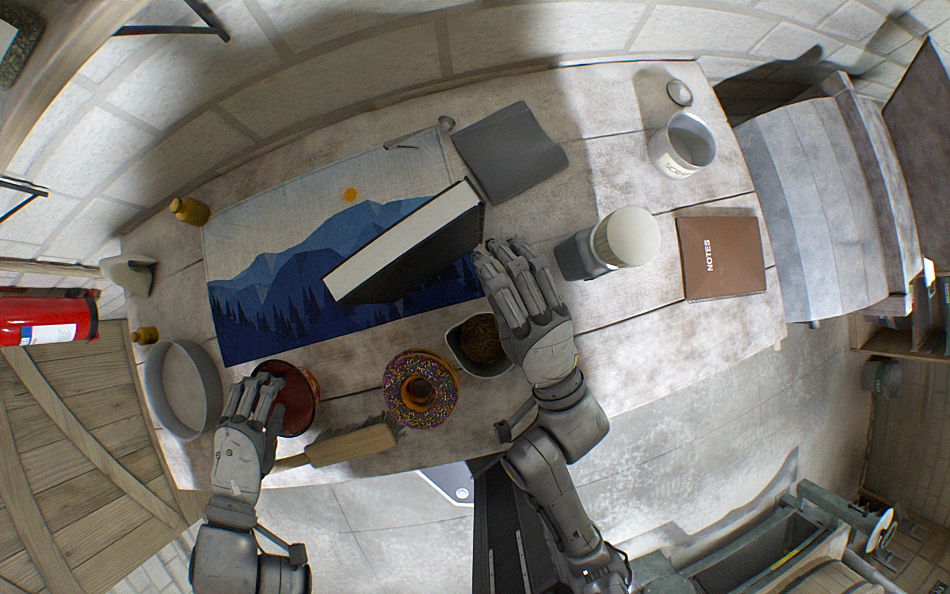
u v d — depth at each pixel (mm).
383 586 1326
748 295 489
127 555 622
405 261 299
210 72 283
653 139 478
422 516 1336
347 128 502
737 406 1344
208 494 1271
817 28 335
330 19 292
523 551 570
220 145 432
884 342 1129
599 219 498
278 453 491
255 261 495
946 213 246
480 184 498
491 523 752
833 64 458
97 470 685
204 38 231
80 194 310
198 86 293
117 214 432
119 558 576
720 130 501
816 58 448
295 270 495
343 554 1330
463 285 495
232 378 493
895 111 317
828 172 428
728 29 402
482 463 1085
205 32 199
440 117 483
